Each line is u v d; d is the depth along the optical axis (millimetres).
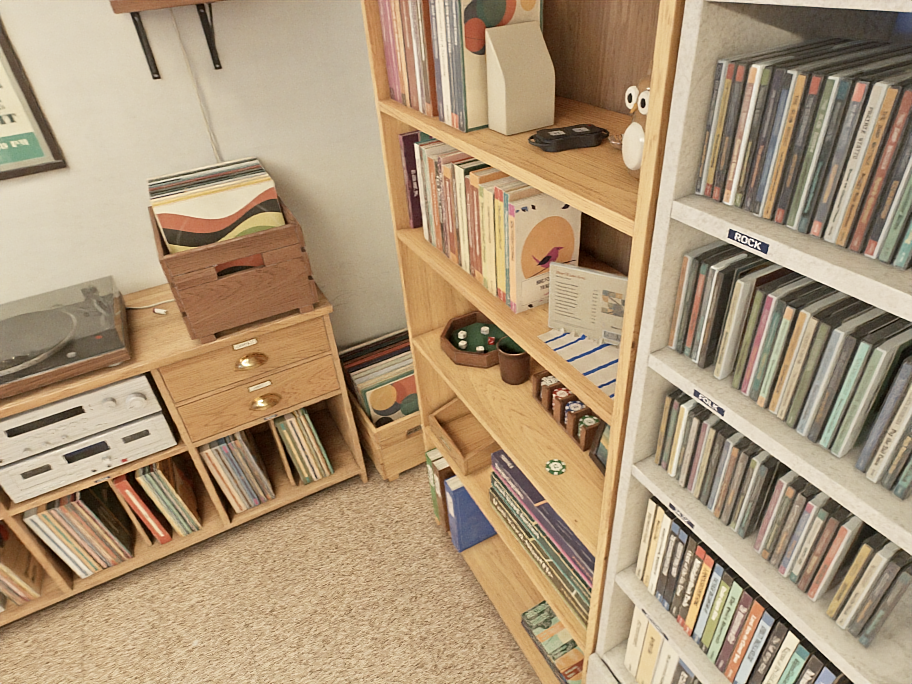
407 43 1050
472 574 1847
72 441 1609
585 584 1163
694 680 884
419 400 1683
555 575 1246
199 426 1739
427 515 2048
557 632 1551
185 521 1942
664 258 612
